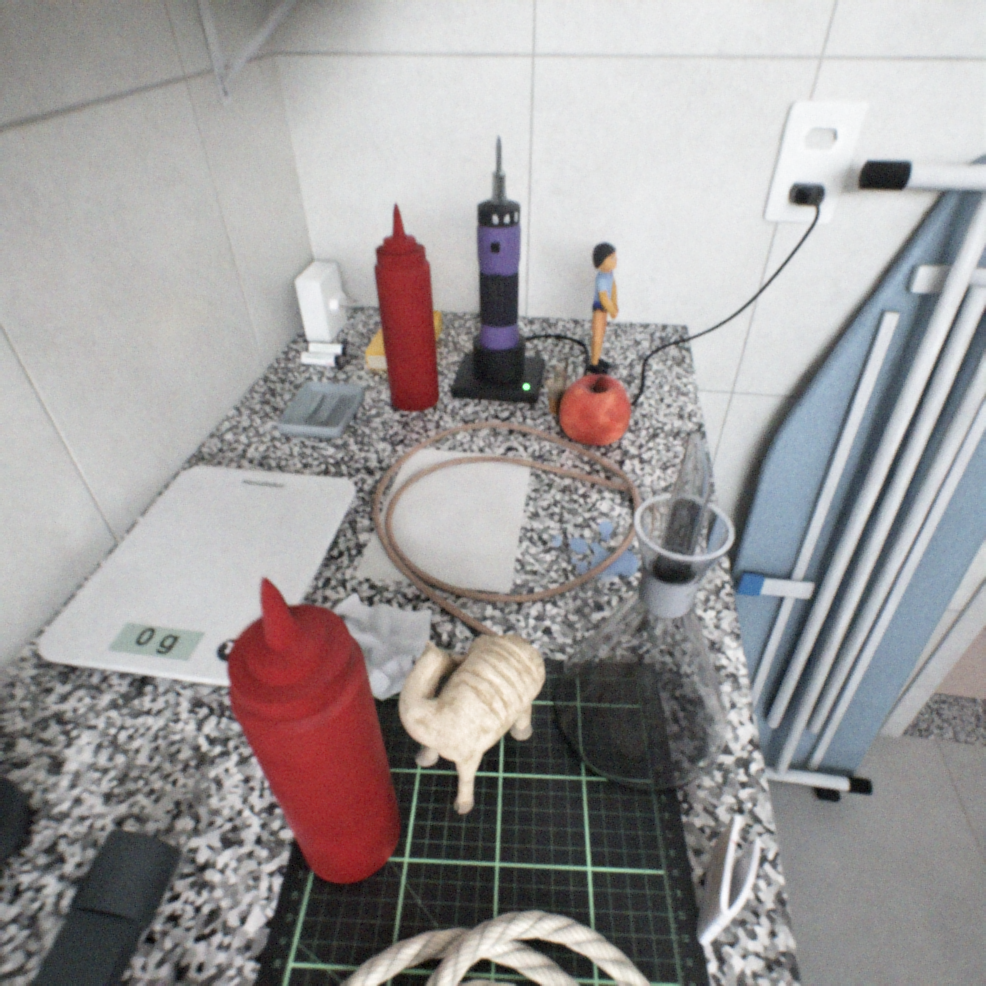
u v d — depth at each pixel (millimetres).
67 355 481
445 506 581
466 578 513
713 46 670
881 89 671
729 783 385
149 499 590
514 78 715
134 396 557
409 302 621
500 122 745
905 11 629
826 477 897
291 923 328
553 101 723
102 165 498
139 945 324
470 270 863
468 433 670
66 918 311
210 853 357
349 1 693
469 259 854
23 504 455
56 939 305
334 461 635
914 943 1080
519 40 692
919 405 829
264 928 329
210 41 613
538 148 756
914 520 872
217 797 381
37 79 434
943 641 1159
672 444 652
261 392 737
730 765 393
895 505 867
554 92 718
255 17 689
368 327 865
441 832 362
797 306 827
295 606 259
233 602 473
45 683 442
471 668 348
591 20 672
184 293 613
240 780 388
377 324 872
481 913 331
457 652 459
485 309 677
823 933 1092
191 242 616
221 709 425
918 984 1037
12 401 438
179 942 324
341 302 823
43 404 465
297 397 704
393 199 819
